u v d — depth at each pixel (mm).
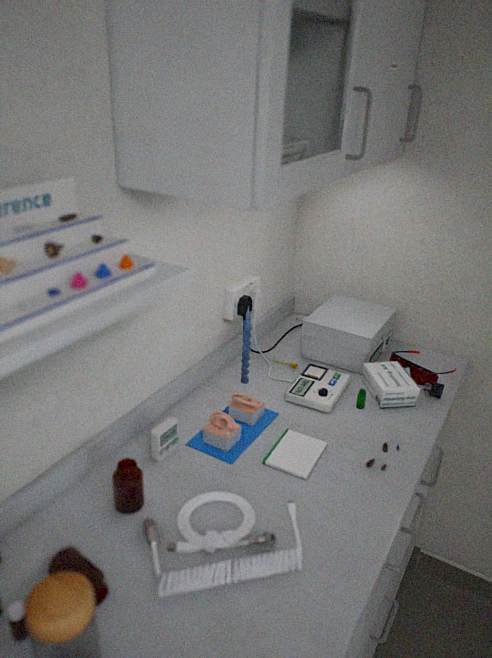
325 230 1688
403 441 1233
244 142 820
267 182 841
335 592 870
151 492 1052
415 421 1305
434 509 1864
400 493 1081
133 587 862
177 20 802
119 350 1110
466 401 1660
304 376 1419
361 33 1013
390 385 1338
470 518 1805
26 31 750
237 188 855
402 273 1613
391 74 1226
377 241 1616
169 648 775
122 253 833
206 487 1071
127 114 910
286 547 947
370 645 1427
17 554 909
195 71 818
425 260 1565
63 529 961
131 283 789
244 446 1186
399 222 1562
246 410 1245
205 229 1274
